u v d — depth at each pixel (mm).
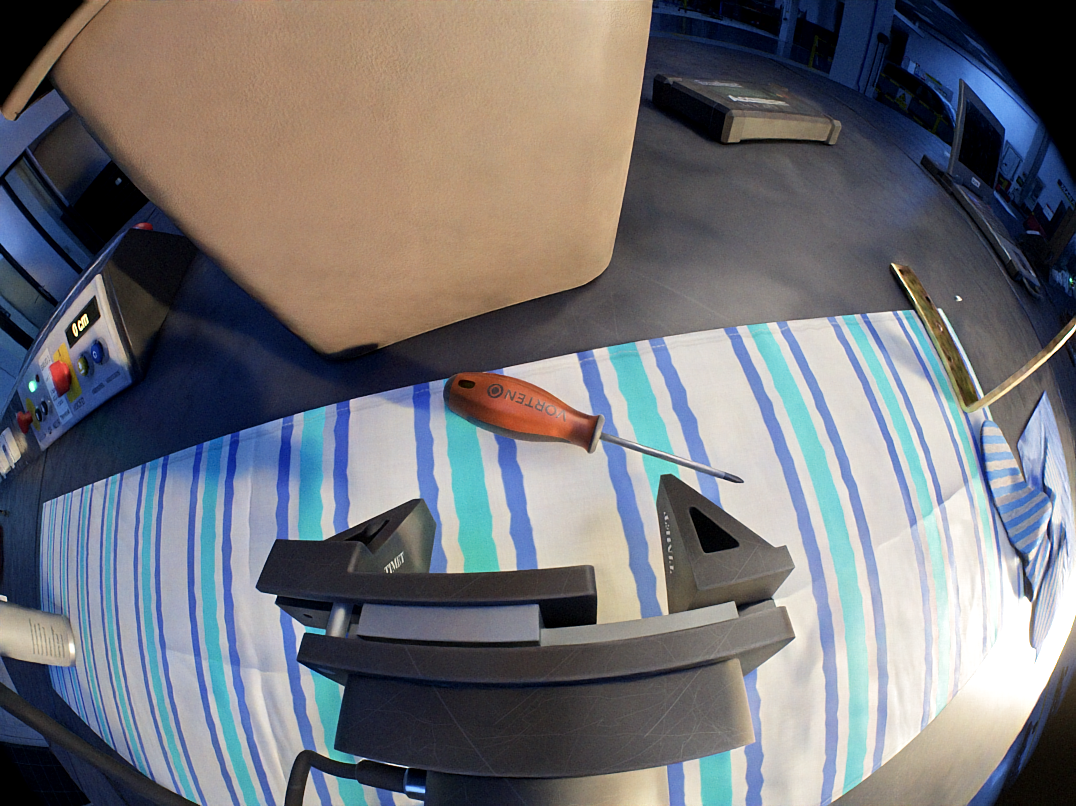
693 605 93
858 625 122
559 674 57
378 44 65
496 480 176
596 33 75
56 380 199
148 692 137
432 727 54
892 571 127
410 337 215
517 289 198
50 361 204
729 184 249
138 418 233
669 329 197
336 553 84
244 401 216
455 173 122
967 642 87
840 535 142
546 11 65
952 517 125
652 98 314
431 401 196
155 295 263
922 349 171
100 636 153
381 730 53
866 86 1366
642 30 77
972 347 164
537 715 54
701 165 262
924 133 443
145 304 249
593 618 76
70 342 202
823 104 373
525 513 169
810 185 249
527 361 199
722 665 54
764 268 209
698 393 180
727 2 6795
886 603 121
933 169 281
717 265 213
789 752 103
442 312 198
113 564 179
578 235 170
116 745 106
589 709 54
